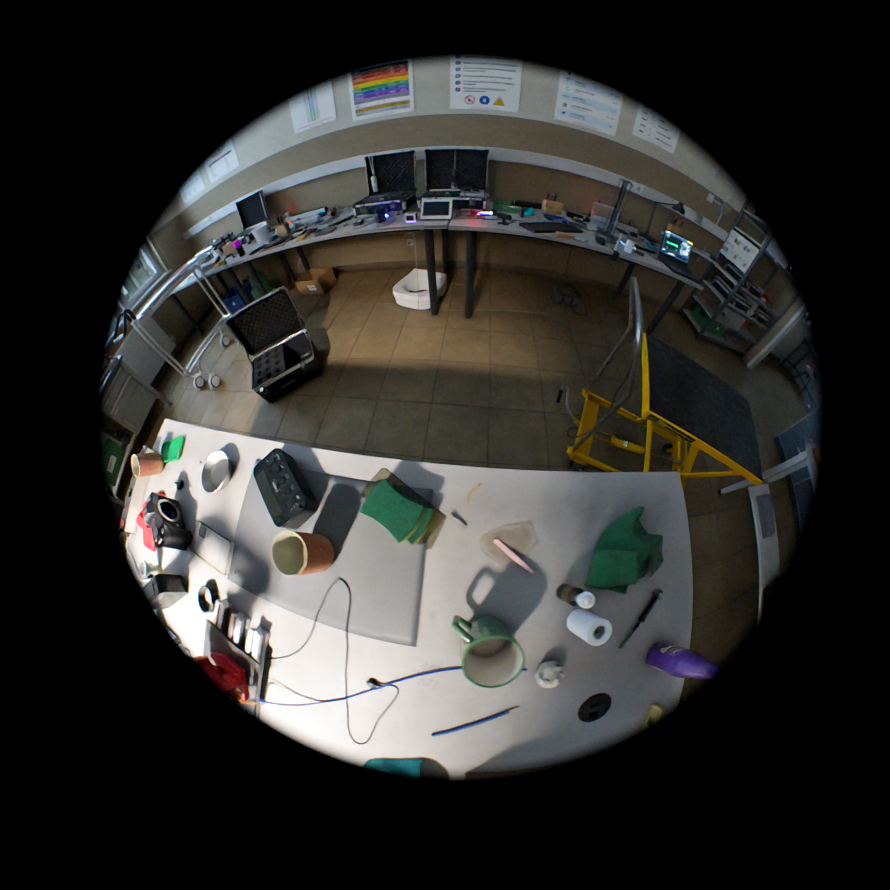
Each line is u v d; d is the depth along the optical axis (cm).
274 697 17.8
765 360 192.7
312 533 33.2
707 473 69.2
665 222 130.0
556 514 38.9
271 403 135.8
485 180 125.7
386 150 114.6
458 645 28.0
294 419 130.2
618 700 19.5
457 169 119.4
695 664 14.1
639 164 95.3
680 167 80.7
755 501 82.9
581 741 15.3
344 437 125.3
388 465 43.0
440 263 213.2
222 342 161.6
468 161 114.5
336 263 210.2
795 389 171.1
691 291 179.9
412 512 33.9
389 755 14.7
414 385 142.8
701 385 68.9
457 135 105.6
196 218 116.2
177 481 35.9
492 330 168.1
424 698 22.6
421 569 34.2
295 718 16.1
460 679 24.8
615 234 123.6
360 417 131.6
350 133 96.7
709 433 58.3
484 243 191.3
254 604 27.5
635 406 138.7
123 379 77.6
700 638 61.6
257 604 27.6
